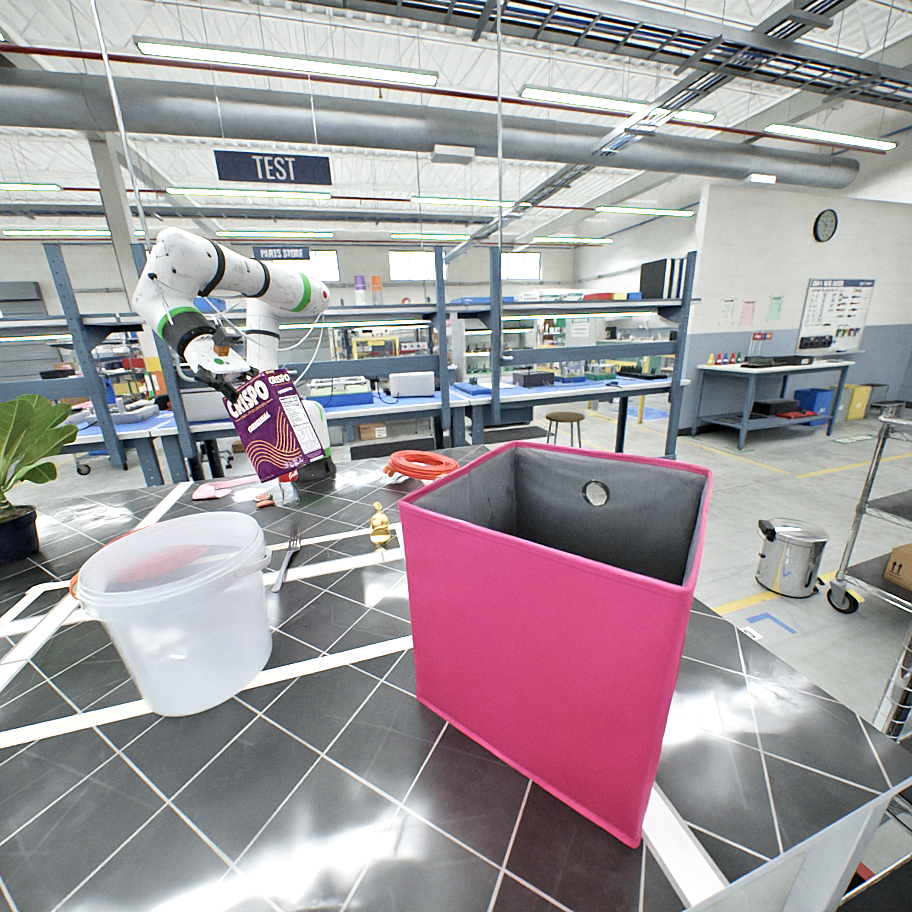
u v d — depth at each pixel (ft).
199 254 2.718
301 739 1.467
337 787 1.304
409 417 8.165
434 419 10.414
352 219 20.608
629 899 1.011
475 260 40.032
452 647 1.354
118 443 6.650
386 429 17.003
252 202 30.703
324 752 1.418
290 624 2.067
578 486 1.879
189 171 24.451
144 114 10.936
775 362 13.640
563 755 1.175
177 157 20.888
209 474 13.431
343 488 3.879
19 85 9.952
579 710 1.084
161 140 20.471
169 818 1.229
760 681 1.616
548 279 42.783
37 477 3.144
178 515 3.427
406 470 3.804
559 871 1.073
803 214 14.192
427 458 4.280
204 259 2.760
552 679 1.127
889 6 12.859
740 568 7.126
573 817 1.194
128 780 1.342
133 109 10.795
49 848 1.157
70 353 32.728
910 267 16.571
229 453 14.813
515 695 1.244
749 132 15.551
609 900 1.012
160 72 15.246
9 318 5.819
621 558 1.837
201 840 1.171
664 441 14.918
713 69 9.268
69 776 1.358
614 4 7.414
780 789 1.235
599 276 38.852
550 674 1.126
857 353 17.107
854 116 18.928
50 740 1.487
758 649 1.775
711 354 14.274
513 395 8.704
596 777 1.115
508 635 1.189
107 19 12.372
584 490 1.864
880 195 18.430
